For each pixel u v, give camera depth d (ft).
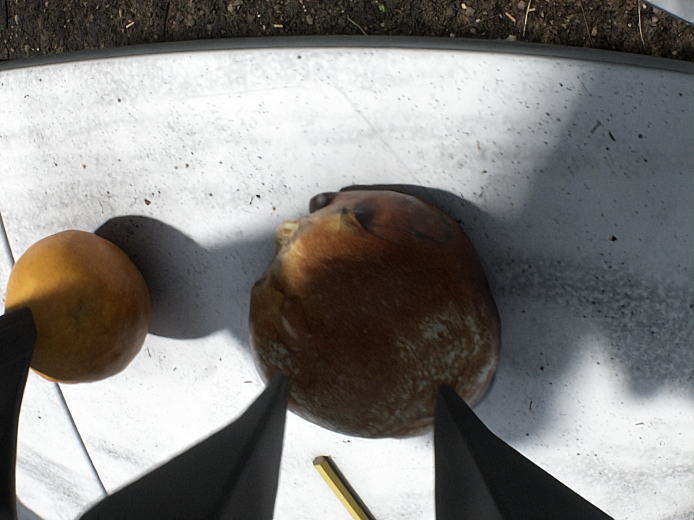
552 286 0.704
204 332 0.892
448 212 0.694
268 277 0.656
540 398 0.793
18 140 0.808
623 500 0.859
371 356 0.575
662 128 0.574
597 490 0.860
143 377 0.989
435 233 0.616
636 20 2.514
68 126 0.772
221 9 3.040
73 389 1.075
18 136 0.805
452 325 0.589
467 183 0.670
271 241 0.778
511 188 0.658
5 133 0.809
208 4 3.040
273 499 0.387
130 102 0.729
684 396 0.730
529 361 0.767
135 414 1.053
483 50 0.617
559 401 0.788
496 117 0.623
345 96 0.656
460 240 0.632
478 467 0.303
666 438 0.774
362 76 0.640
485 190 0.668
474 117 0.630
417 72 0.622
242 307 0.846
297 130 0.692
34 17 3.328
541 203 0.657
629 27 2.544
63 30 3.327
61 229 0.870
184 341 0.914
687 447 0.772
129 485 0.257
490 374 0.654
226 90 0.688
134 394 1.021
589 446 0.816
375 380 0.580
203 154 0.739
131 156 0.769
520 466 0.299
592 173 0.623
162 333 0.919
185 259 0.831
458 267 0.603
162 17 3.140
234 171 0.740
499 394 0.808
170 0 3.078
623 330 0.707
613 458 0.817
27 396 1.147
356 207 0.631
